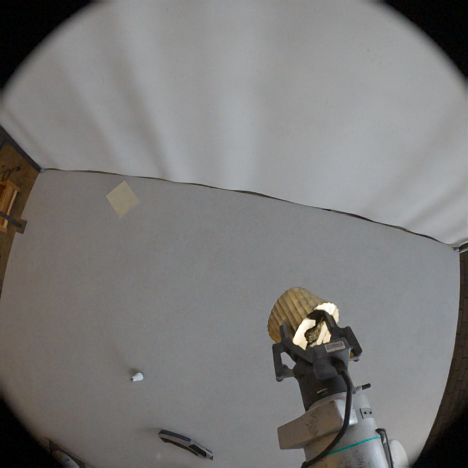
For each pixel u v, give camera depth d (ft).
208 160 2.288
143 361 2.237
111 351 2.254
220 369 2.228
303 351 1.168
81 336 2.285
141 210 2.691
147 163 2.524
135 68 1.278
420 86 0.937
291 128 1.672
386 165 1.747
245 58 1.173
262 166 2.246
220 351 2.279
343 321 2.343
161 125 1.872
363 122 1.402
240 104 1.558
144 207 2.700
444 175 1.528
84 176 2.849
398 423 1.935
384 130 1.405
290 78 1.249
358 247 2.560
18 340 2.206
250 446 1.969
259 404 2.118
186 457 1.913
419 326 2.282
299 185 2.359
